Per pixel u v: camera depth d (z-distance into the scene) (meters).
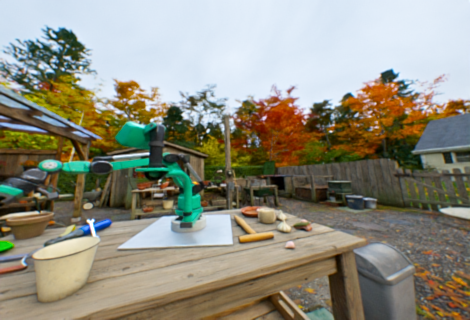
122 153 4.522
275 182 6.289
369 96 20.666
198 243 0.489
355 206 3.435
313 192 4.317
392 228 2.292
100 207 4.175
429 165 11.547
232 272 0.352
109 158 0.522
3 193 0.312
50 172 0.391
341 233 0.562
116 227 0.685
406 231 2.172
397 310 0.778
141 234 0.574
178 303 0.339
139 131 0.351
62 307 0.267
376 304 0.814
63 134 2.538
